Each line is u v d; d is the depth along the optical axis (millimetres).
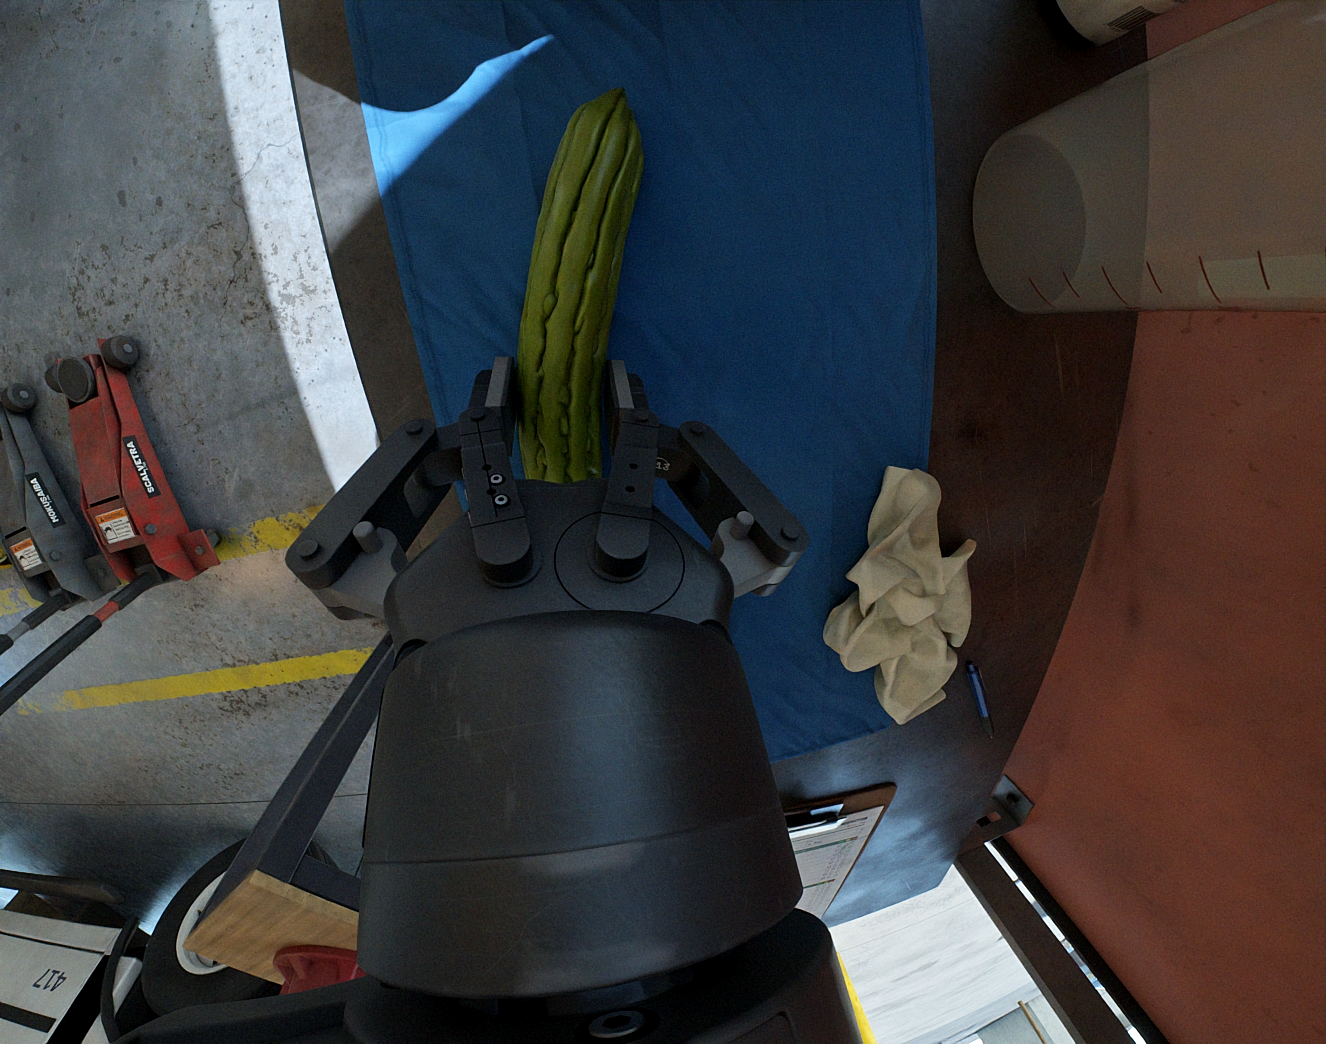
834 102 144
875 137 151
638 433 128
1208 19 142
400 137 129
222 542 980
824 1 125
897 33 132
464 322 162
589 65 129
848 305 181
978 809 416
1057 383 213
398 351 162
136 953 921
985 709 313
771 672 263
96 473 725
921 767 346
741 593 114
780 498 215
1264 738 218
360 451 961
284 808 576
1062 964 335
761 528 111
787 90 141
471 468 101
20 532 708
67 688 1056
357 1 104
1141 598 328
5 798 1215
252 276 760
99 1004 707
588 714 50
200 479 907
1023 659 310
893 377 198
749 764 58
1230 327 214
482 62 122
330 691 1219
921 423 210
